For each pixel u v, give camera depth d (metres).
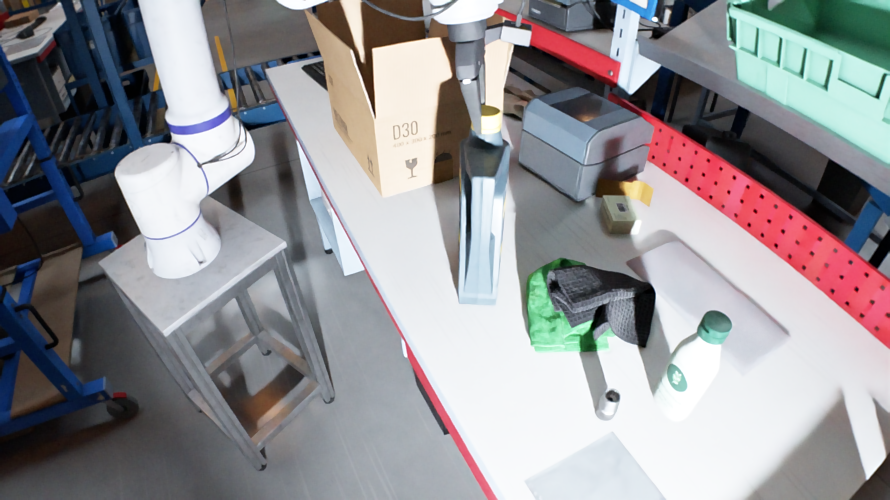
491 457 0.622
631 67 1.167
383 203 1.051
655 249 0.927
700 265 0.890
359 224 0.997
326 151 1.228
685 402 0.611
